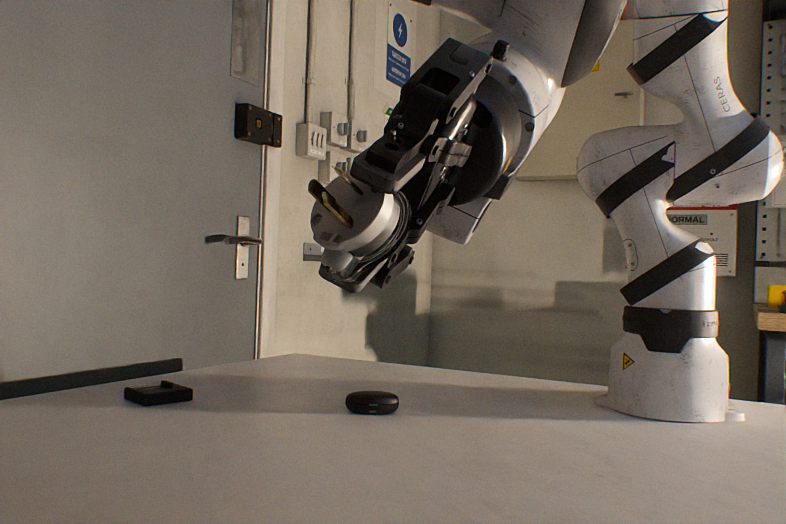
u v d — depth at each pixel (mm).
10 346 1123
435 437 740
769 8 2014
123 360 1331
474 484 582
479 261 2555
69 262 1218
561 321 2414
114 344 1311
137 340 1361
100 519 475
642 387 888
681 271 873
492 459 661
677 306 875
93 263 1263
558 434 774
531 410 903
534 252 2462
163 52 1400
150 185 1379
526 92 427
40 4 1154
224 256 1583
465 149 361
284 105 1769
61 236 1202
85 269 1248
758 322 1522
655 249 888
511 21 467
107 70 1278
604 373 2345
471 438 741
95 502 508
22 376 1144
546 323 2438
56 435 694
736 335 2167
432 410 881
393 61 2303
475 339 2556
